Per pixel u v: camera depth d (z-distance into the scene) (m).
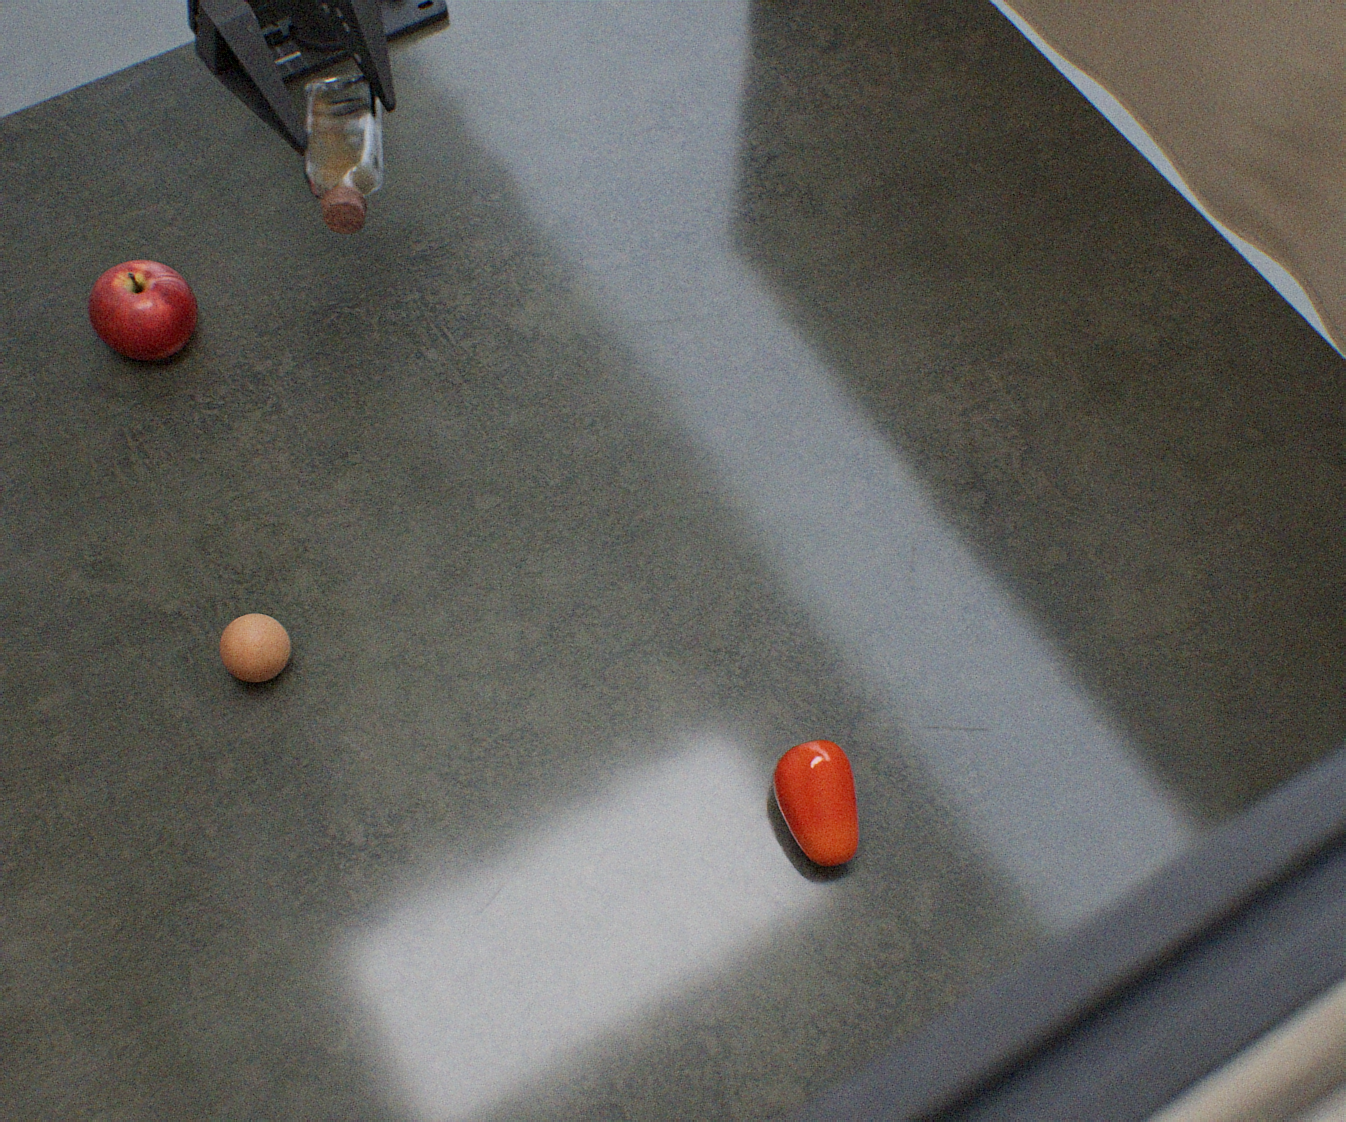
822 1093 0.820
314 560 0.973
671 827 0.890
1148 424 1.028
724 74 1.180
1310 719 0.927
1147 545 0.984
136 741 0.913
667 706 0.927
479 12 1.209
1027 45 1.198
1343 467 1.013
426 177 1.127
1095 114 1.163
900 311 1.072
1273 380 1.047
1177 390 1.042
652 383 1.041
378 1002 0.841
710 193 1.122
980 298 1.078
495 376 1.042
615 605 0.959
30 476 1.001
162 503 0.992
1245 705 0.931
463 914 0.865
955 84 1.177
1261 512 0.996
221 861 0.878
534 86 1.172
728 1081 0.823
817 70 1.183
